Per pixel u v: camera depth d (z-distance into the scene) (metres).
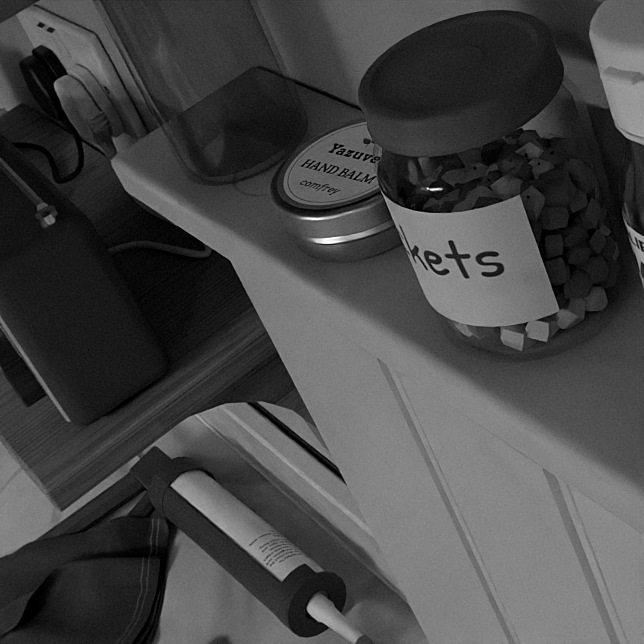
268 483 1.198
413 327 0.456
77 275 0.723
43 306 0.719
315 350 0.668
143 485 1.203
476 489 0.592
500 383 0.419
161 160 0.615
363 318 0.471
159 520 1.177
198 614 1.099
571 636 0.612
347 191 0.491
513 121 0.375
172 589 1.132
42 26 0.924
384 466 0.697
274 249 0.524
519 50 0.388
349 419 0.697
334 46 0.580
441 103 0.378
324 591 1.032
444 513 0.659
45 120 1.139
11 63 1.136
